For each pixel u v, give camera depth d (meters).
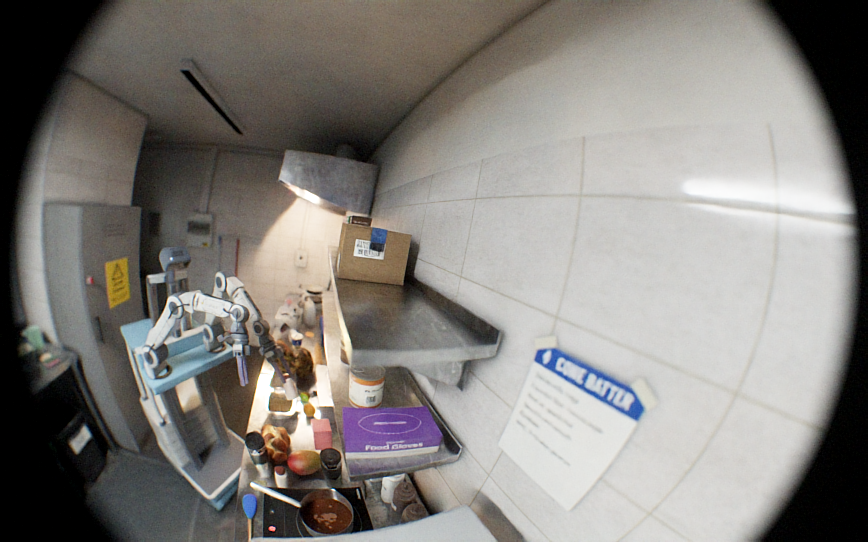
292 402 0.982
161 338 0.490
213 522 0.458
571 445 0.263
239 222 2.215
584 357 0.295
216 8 0.267
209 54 0.483
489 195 0.547
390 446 0.435
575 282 0.331
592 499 0.195
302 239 2.628
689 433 0.124
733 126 0.099
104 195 0.556
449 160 0.743
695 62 0.114
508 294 0.462
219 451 0.870
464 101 0.695
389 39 0.624
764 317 0.080
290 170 1.411
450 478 0.514
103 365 0.407
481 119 0.599
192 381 0.989
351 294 0.586
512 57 0.479
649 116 0.207
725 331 0.122
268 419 0.825
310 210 2.608
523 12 0.403
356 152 2.082
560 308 0.350
